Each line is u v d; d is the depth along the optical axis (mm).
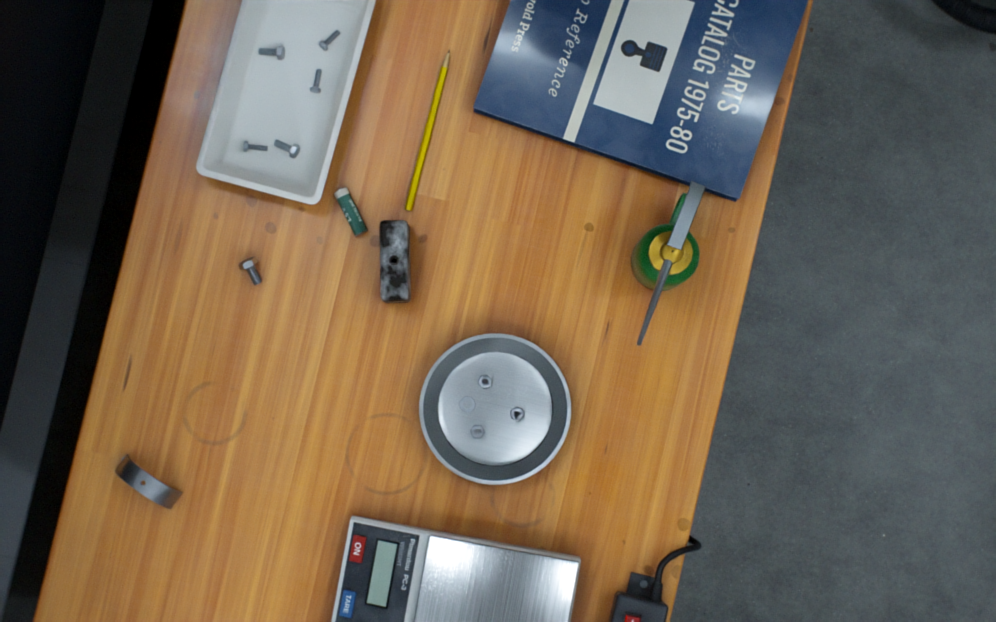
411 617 1933
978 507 2928
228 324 1993
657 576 1958
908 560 2925
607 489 1984
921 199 2951
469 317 1993
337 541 1983
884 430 2934
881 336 2941
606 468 1985
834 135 2955
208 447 1988
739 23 1976
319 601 1980
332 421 1988
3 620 2924
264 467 1986
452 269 1995
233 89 1982
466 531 1983
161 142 2002
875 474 2931
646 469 1985
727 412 2936
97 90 2728
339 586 1956
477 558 1926
